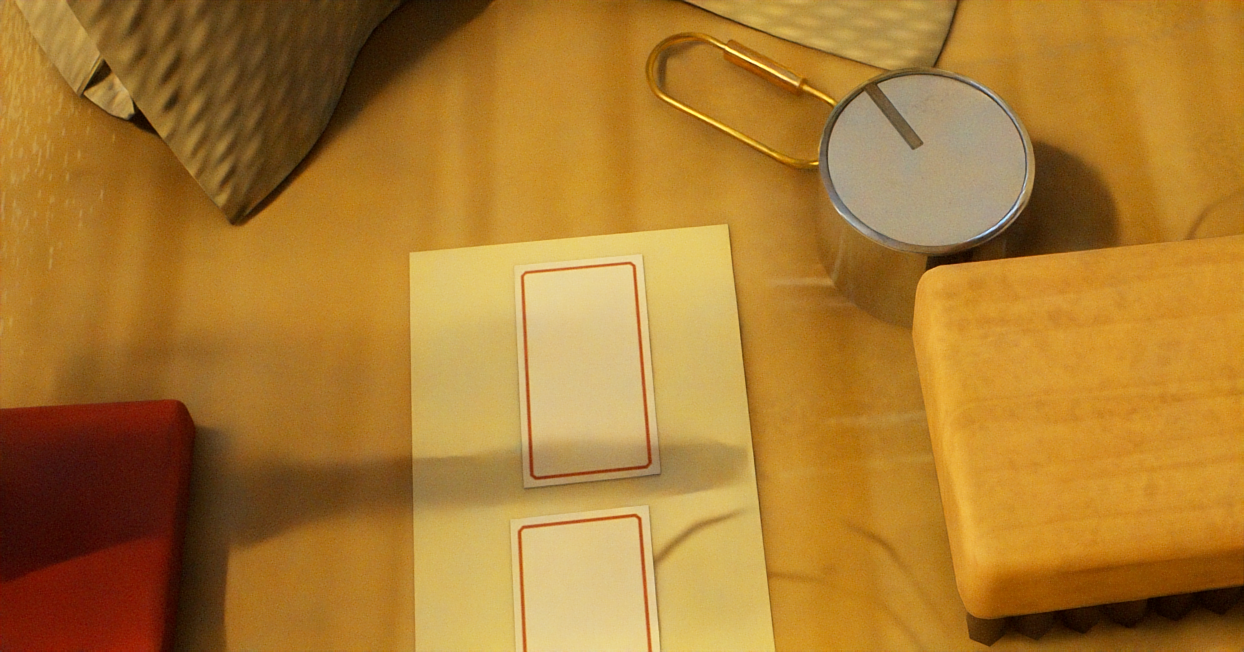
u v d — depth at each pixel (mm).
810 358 410
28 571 361
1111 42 458
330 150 426
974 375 367
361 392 398
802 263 421
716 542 387
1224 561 362
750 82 444
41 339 398
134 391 394
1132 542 354
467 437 394
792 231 425
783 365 409
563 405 399
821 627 381
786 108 441
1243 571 366
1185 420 366
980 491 355
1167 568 360
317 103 423
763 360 409
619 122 436
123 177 419
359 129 430
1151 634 385
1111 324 375
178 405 380
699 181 430
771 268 420
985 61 452
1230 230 434
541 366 403
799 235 425
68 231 411
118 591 360
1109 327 374
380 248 415
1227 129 448
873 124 409
